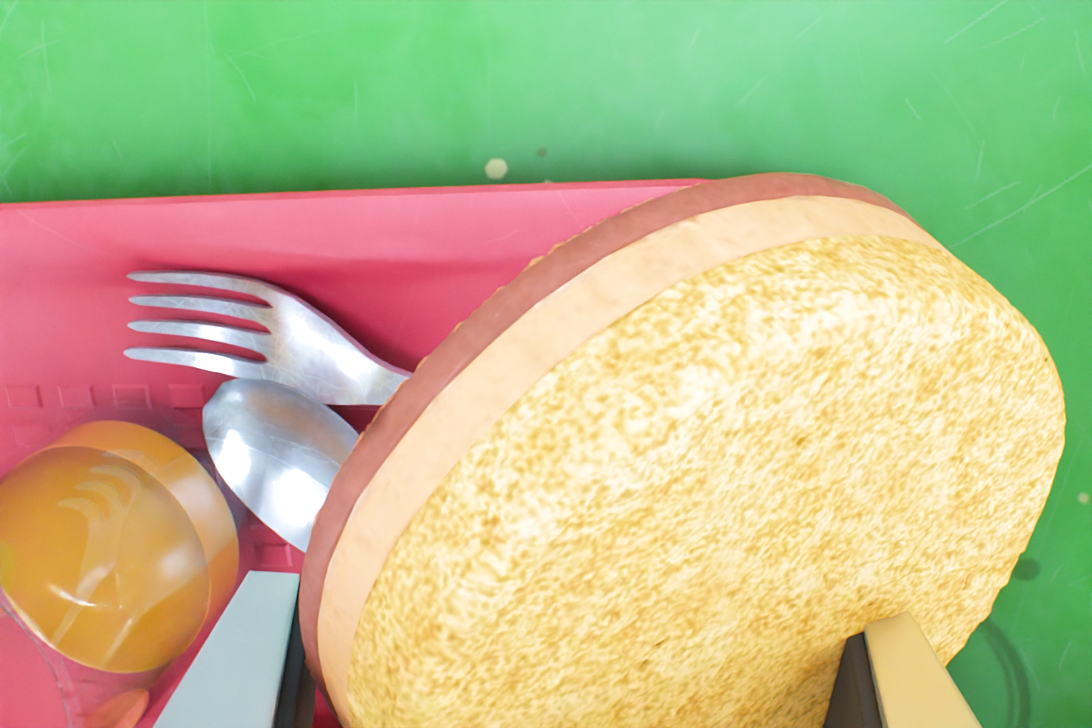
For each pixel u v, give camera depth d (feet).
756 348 0.588
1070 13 1.457
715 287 0.602
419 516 0.605
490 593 0.589
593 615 0.624
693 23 1.541
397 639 0.607
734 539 0.638
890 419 0.643
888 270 0.623
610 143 1.592
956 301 0.627
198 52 1.668
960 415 0.665
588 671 0.642
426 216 1.572
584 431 0.584
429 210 1.568
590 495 0.584
